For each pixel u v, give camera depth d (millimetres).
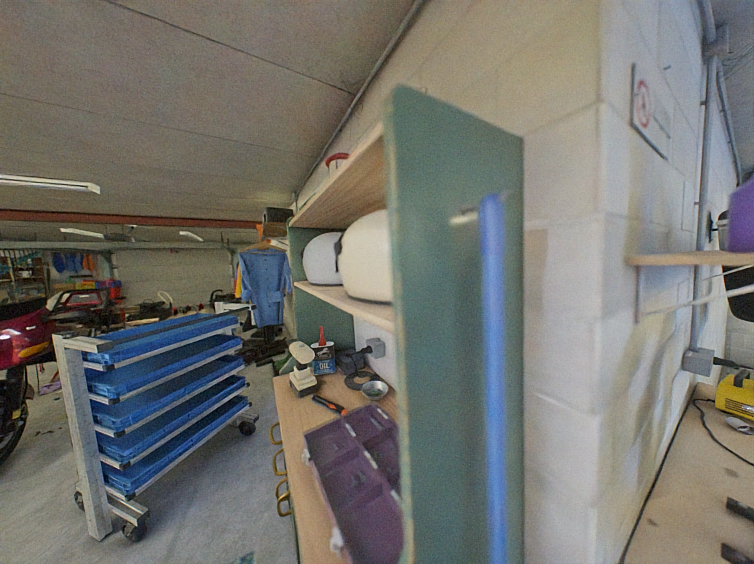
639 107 361
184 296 6154
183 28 617
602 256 311
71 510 1057
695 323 752
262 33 637
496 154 341
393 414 695
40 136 1084
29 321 1323
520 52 373
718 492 549
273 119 1019
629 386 424
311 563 358
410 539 287
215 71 756
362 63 746
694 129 674
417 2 533
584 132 313
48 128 1026
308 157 1402
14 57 681
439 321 294
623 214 355
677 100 529
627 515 463
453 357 311
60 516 1033
